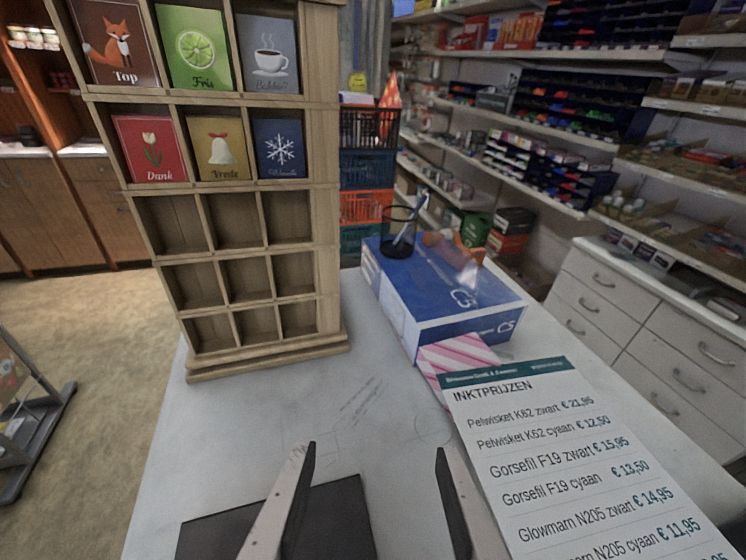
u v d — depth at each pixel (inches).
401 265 26.49
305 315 22.49
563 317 71.30
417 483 16.27
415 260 27.33
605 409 15.48
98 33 11.04
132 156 13.25
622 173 67.59
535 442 13.85
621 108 56.90
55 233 83.18
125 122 12.69
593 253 61.71
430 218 128.41
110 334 74.02
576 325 68.31
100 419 57.36
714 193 45.58
